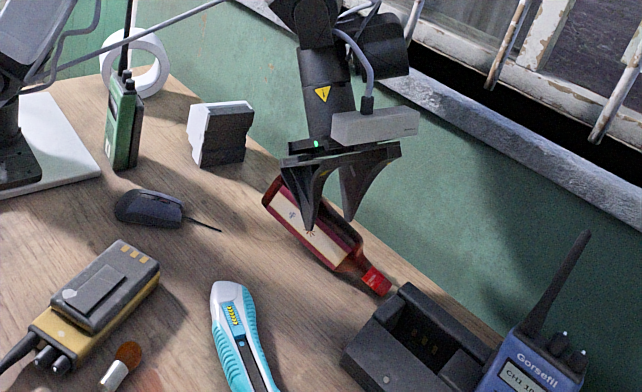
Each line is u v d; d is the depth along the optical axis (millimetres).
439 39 748
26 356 457
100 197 651
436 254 686
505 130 575
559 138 578
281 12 553
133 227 619
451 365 487
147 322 512
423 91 637
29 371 447
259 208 698
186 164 748
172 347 495
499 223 620
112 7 1525
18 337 471
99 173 681
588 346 571
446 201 664
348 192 624
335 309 577
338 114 511
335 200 794
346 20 597
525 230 600
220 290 542
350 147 551
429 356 535
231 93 927
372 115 513
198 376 475
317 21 547
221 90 946
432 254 690
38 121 742
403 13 782
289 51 815
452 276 674
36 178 630
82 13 1660
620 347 548
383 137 517
